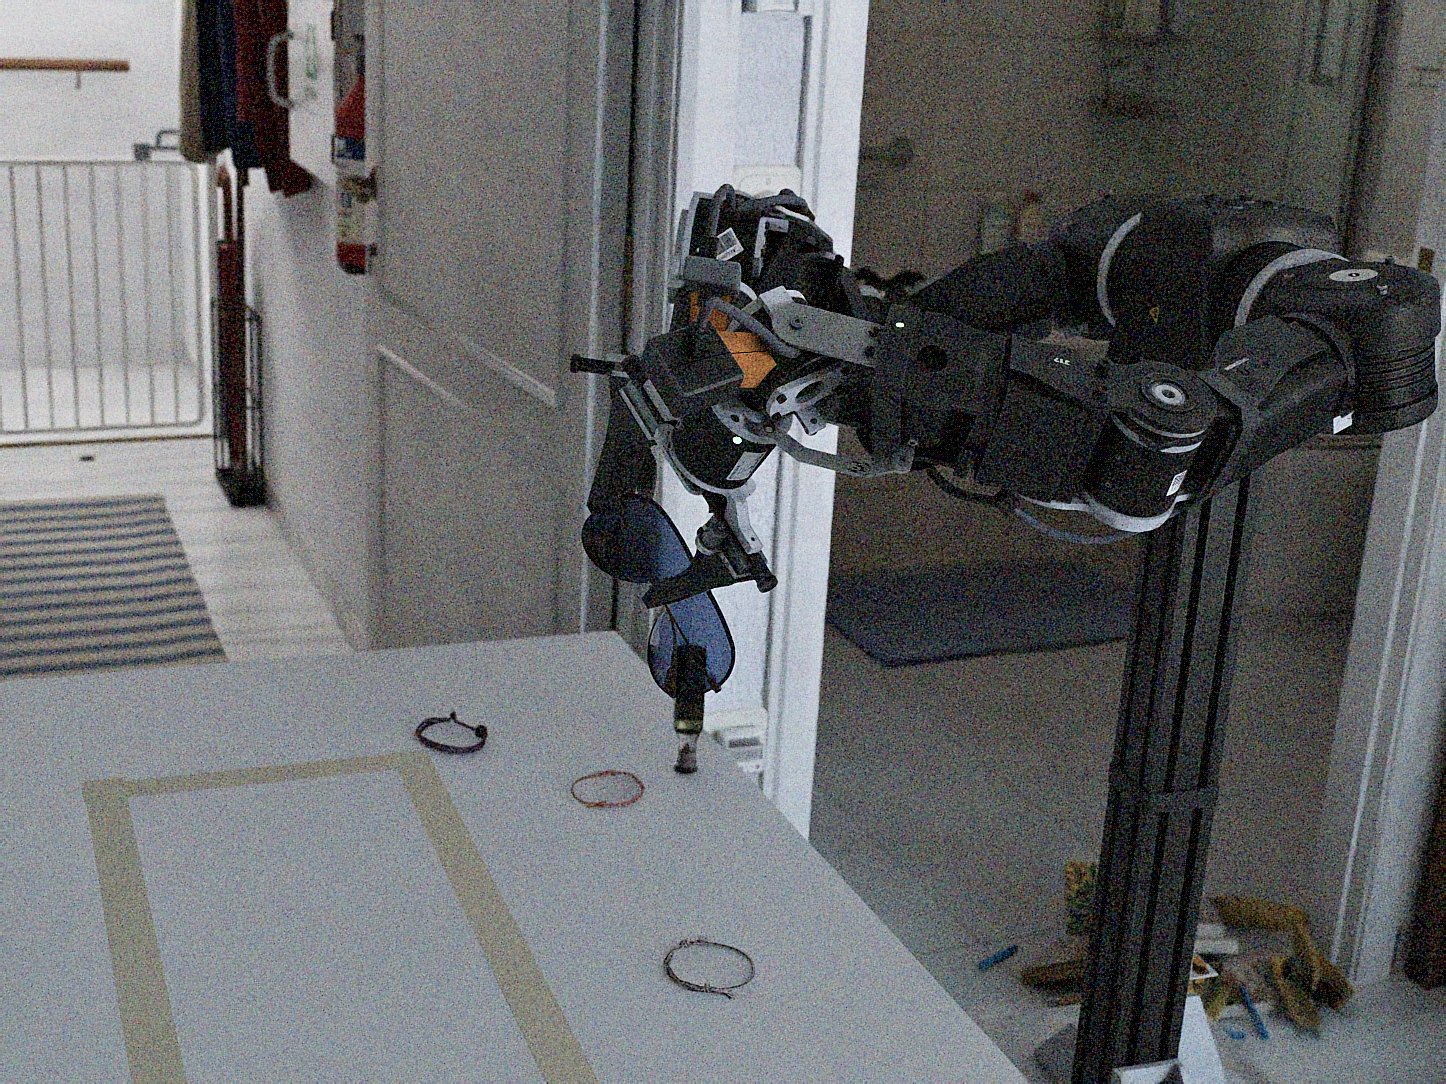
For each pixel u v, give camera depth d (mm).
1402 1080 2525
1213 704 1456
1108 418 1097
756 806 1603
